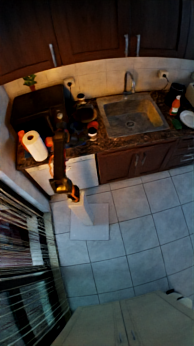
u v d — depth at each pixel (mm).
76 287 1649
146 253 1766
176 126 1329
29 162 1316
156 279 1613
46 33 667
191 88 1363
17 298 868
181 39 758
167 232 1844
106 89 1515
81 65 1229
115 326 816
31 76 1211
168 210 1958
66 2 504
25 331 705
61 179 763
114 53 874
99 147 1322
